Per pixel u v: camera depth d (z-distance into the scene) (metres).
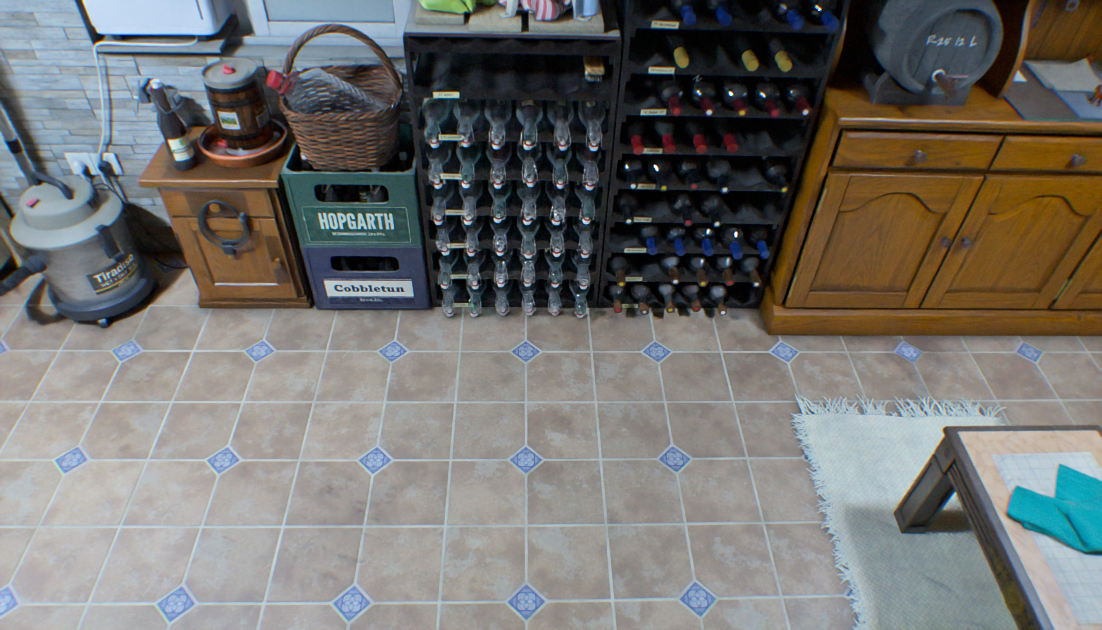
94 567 1.949
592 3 1.935
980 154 2.167
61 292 2.466
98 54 2.284
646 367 2.527
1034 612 1.529
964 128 2.085
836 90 2.156
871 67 2.220
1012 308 2.630
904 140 2.126
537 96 2.122
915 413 2.413
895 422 2.387
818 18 1.976
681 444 2.307
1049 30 2.300
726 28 1.996
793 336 2.657
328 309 2.666
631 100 2.184
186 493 2.118
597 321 2.673
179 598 1.901
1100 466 1.791
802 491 2.202
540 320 2.667
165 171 2.263
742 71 2.086
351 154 2.211
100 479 2.138
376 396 2.395
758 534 2.097
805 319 2.606
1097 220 2.356
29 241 2.302
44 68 2.314
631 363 2.537
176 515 2.067
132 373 2.422
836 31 2.010
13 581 1.912
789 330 2.641
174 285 2.725
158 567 1.957
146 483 2.135
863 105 2.099
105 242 2.378
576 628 1.890
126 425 2.276
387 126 2.177
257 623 1.865
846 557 2.043
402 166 2.581
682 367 2.533
